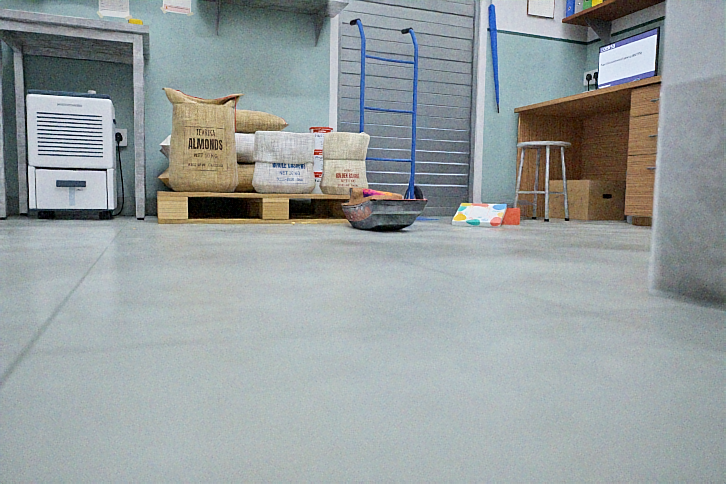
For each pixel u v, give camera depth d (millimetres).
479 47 3767
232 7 3180
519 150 3888
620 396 399
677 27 772
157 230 1965
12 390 388
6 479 270
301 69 3350
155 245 1429
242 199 3074
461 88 3789
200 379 418
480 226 2615
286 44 3305
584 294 819
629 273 1059
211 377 423
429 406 373
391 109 3294
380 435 327
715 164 721
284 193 2598
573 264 1186
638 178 2906
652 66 3313
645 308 722
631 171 2948
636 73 3431
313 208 3357
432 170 3761
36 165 2463
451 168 3810
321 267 1064
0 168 2391
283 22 3288
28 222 2285
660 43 3484
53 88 2903
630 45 3475
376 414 358
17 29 2375
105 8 2954
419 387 410
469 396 393
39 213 2516
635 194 2925
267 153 2569
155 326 579
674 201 778
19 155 2807
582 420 354
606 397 396
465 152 3840
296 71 3340
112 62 2938
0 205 2403
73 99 2488
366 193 2261
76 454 297
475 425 344
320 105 3410
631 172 2948
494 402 383
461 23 3747
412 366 460
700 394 406
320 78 3395
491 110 3836
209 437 320
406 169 3692
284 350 499
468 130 3836
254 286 835
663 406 381
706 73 733
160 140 3107
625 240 1901
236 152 2805
